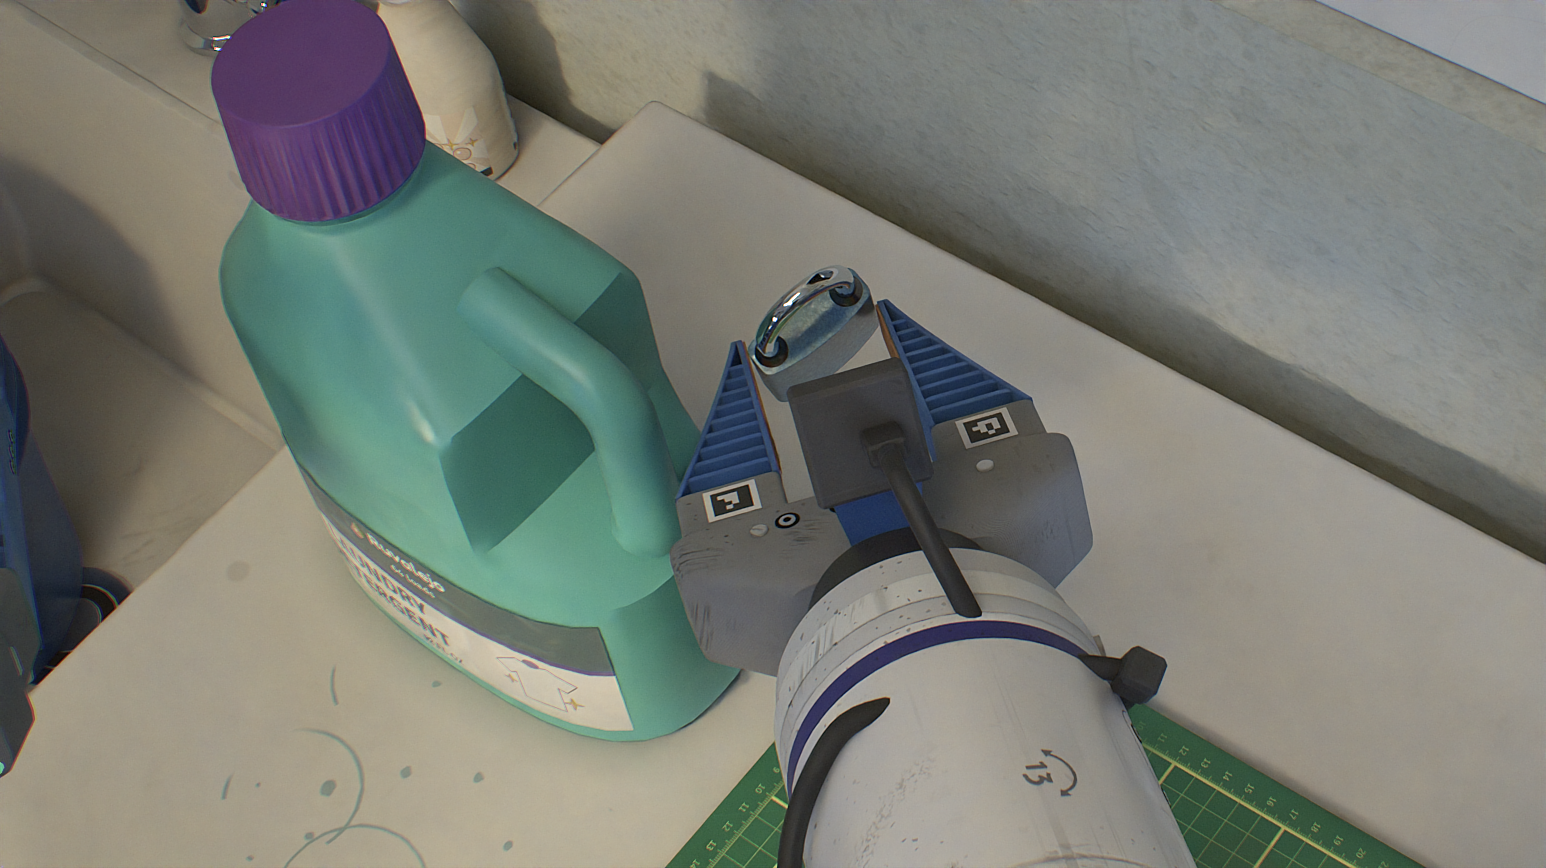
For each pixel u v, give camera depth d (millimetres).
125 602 990
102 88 1361
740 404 852
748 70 1175
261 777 935
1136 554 984
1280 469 1008
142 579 1490
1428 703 935
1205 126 984
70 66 1371
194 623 982
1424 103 893
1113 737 635
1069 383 1041
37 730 951
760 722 943
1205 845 898
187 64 1337
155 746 945
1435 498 1067
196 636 977
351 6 793
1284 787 911
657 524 846
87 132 1421
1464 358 984
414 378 803
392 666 965
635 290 858
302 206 788
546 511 863
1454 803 907
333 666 966
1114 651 956
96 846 917
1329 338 1033
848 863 608
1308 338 1042
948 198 1143
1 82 1462
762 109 1192
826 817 629
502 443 826
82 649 975
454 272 816
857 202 1198
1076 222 1091
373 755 939
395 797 927
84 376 1597
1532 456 1001
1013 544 751
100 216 1501
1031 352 1052
